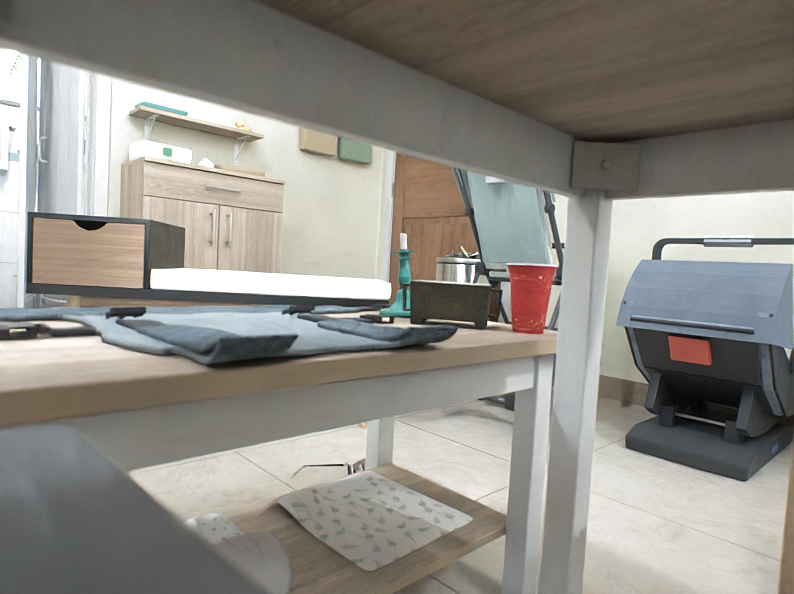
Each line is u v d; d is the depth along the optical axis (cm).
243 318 75.4
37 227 158.2
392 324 85.5
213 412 47.9
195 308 86.9
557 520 70.6
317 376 50.3
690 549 108.3
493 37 38.9
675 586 94.8
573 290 69.1
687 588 94.4
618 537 111.6
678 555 105.6
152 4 31.1
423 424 184.4
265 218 264.3
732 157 57.4
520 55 41.8
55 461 21.7
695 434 165.7
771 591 94.9
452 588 90.4
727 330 145.3
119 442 42.6
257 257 263.0
